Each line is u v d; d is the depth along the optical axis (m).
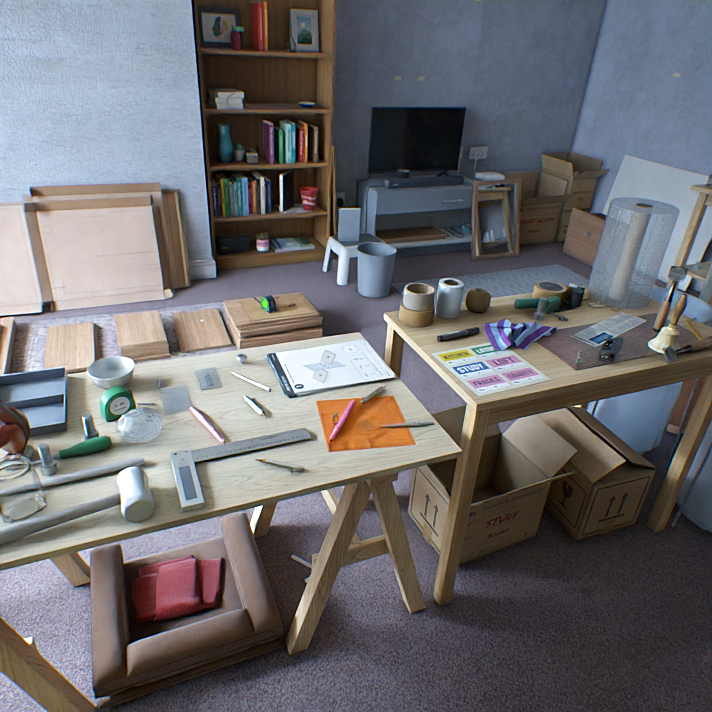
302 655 1.536
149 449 1.249
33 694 1.247
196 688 1.449
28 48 2.820
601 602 1.729
